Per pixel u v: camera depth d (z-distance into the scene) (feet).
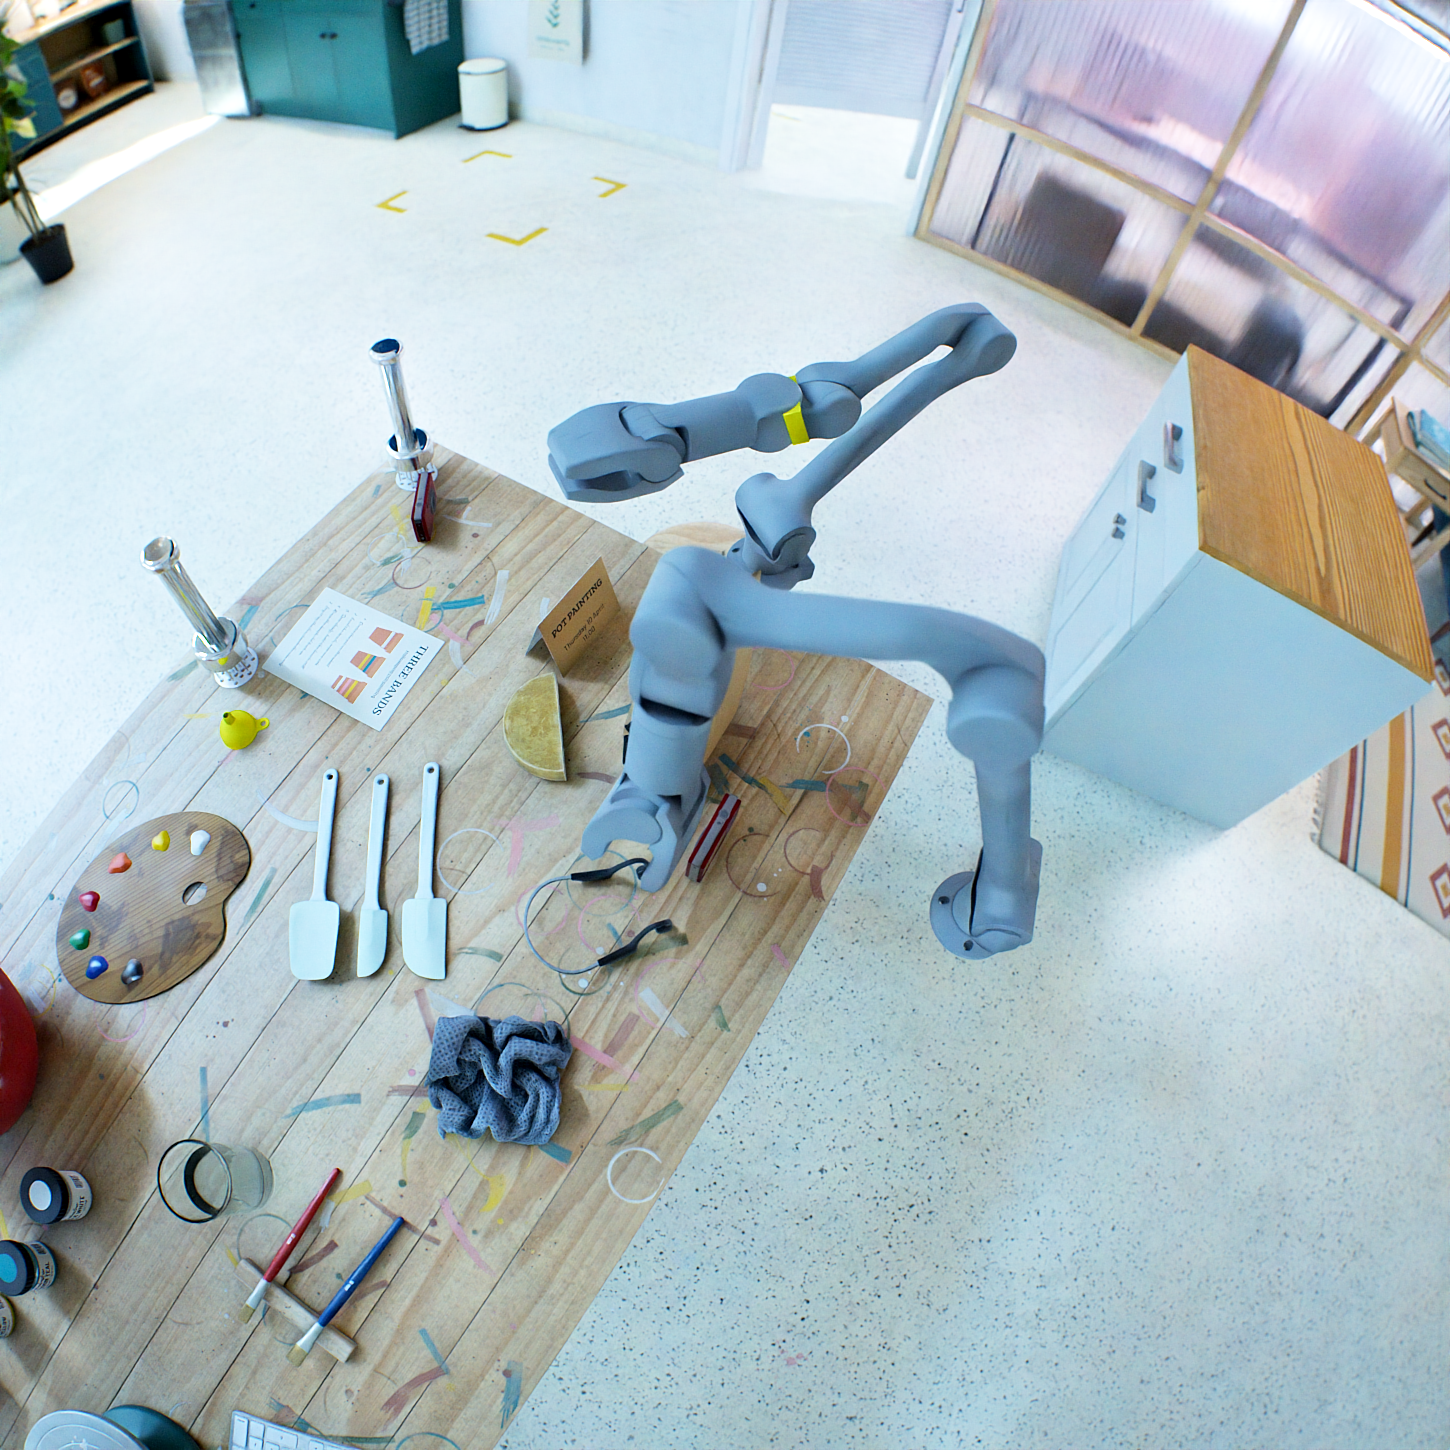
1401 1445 3.543
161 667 5.753
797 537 3.208
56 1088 2.188
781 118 12.377
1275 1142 4.899
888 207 10.769
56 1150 2.079
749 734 3.221
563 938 2.756
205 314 8.078
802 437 2.773
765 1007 2.722
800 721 3.277
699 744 2.102
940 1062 5.060
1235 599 4.265
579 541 3.596
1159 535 4.825
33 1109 2.126
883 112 10.170
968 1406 3.940
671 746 2.059
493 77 10.222
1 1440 1.451
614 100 10.492
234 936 2.585
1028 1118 4.916
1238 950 5.645
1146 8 13.296
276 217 9.343
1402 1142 4.906
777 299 8.965
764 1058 4.970
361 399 7.433
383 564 3.424
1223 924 5.742
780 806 3.090
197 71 10.648
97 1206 2.024
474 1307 2.124
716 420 2.581
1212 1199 4.679
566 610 3.120
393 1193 2.265
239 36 9.702
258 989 2.512
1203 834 6.116
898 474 7.642
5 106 6.696
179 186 9.983
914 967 5.360
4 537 6.202
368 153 10.523
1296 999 5.480
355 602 3.309
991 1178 4.704
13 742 5.242
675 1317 4.125
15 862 2.545
